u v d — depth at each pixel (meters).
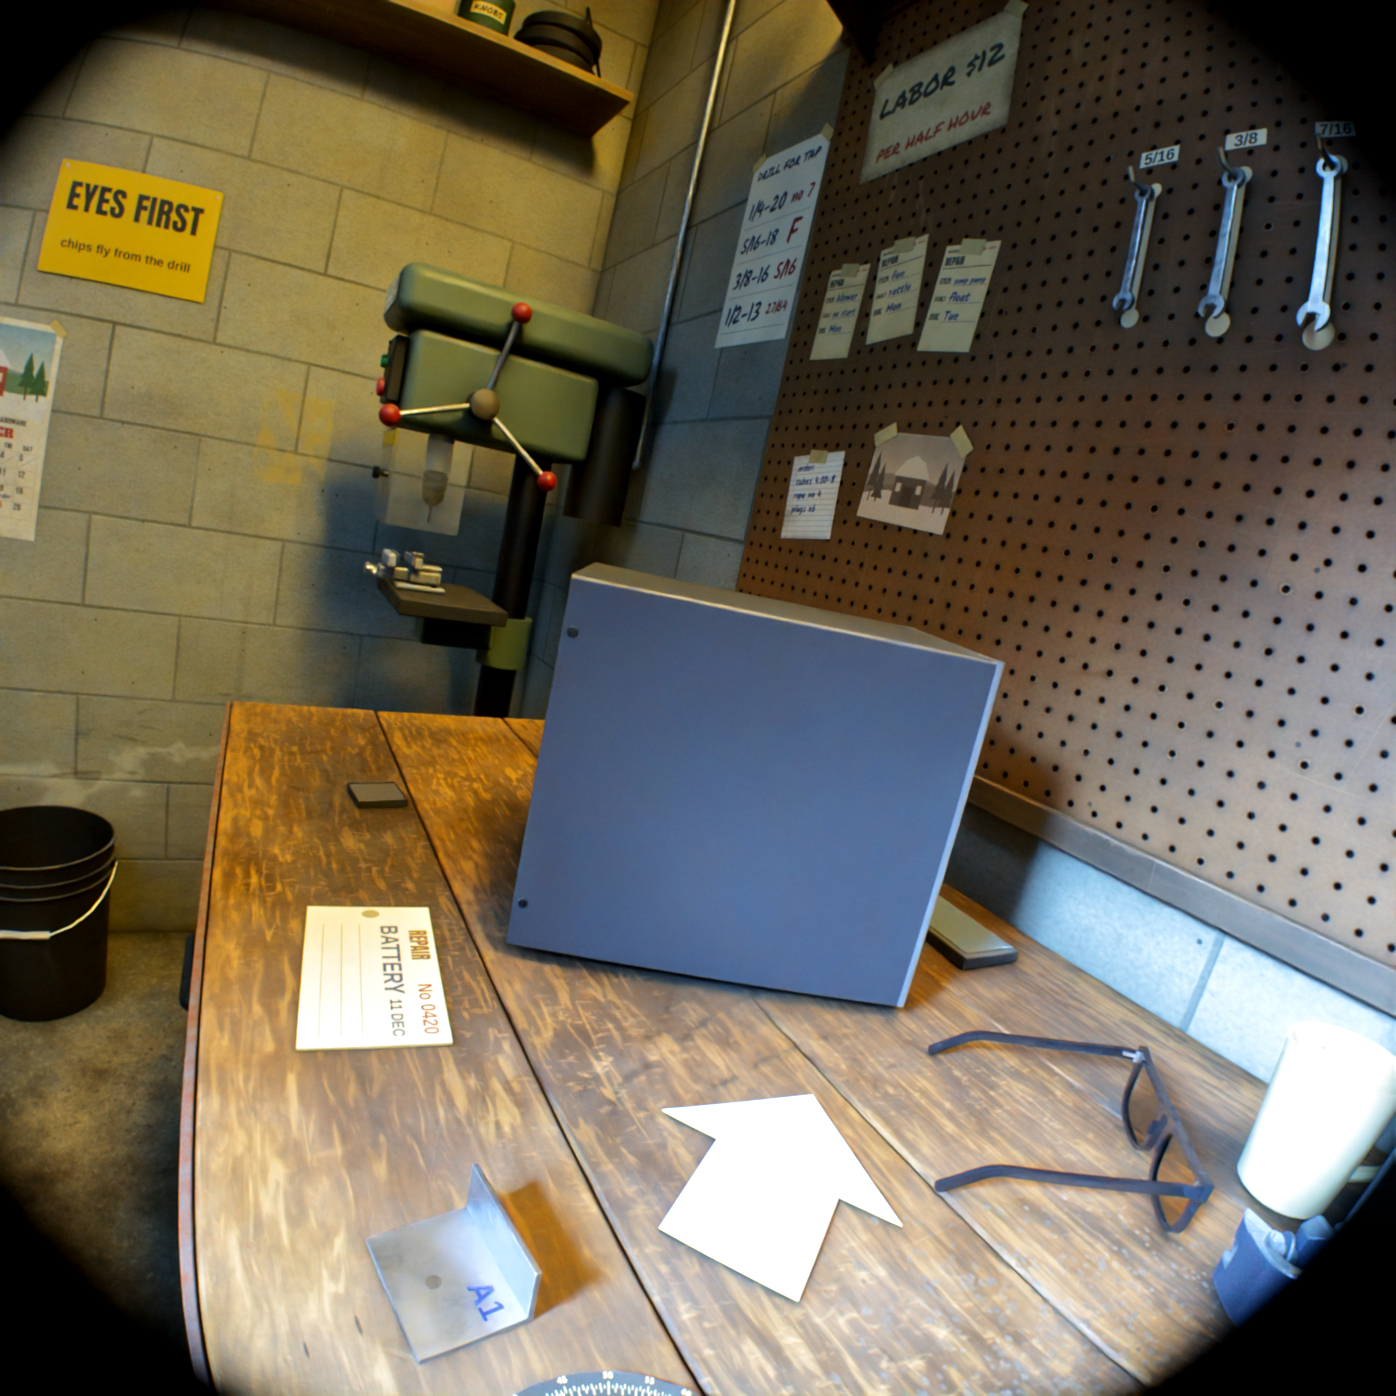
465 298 1.227
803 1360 0.269
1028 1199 0.375
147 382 1.478
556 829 0.498
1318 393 0.524
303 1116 0.339
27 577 1.450
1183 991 0.589
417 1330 0.248
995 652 0.774
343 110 1.516
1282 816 0.529
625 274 1.746
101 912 1.438
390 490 1.779
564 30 1.493
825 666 0.485
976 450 0.817
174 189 1.400
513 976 0.495
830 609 0.999
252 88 1.417
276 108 1.452
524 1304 0.266
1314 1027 0.415
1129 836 0.633
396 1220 0.297
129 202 1.366
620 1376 0.248
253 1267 0.256
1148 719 0.630
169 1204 1.065
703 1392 0.252
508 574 1.463
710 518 1.314
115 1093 1.246
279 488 1.660
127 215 1.371
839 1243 0.332
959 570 0.823
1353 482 0.502
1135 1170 0.406
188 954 0.629
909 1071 0.475
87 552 1.498
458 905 0.572
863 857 0.509
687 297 1.467
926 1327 0.291
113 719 1.598
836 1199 0.356
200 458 1.566
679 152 1.566
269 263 1.533
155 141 1.358
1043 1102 0.462
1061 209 0.737
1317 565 0.522
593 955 0.515
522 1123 0.370
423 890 0.576
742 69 1.366
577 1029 0.455
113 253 1.378
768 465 1.152
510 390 1.325
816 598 1.026
